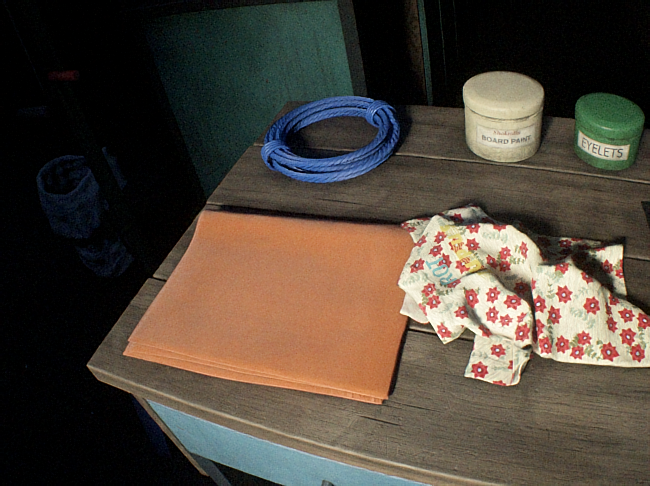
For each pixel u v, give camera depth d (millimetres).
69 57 3677
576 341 382
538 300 399
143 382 456
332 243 524
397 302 460
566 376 375
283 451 427
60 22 3518
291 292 494
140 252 1439
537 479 322
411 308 446
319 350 437
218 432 458
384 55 1714
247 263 535
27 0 951
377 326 444
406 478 370
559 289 399
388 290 471
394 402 396
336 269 504
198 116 1451
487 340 414
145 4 1247
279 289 500
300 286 497
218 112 1413
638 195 498
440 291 433
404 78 1746
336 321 459
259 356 443
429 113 689
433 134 650
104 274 1772
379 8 1598
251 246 552
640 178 516
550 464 327
